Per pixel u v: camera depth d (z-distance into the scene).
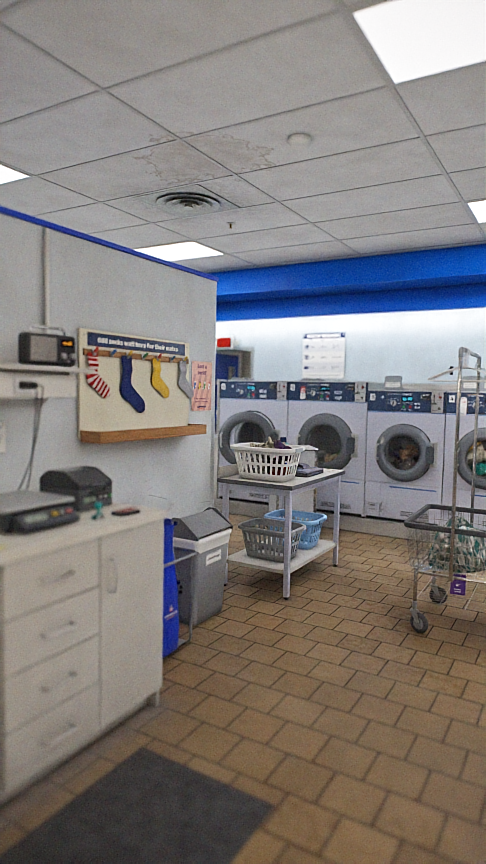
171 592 3.028
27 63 2.552
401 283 5.972
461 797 2.054
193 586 3.467
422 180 3.849
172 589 3.037
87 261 3.018
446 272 5.591
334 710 2.601
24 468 2.744
